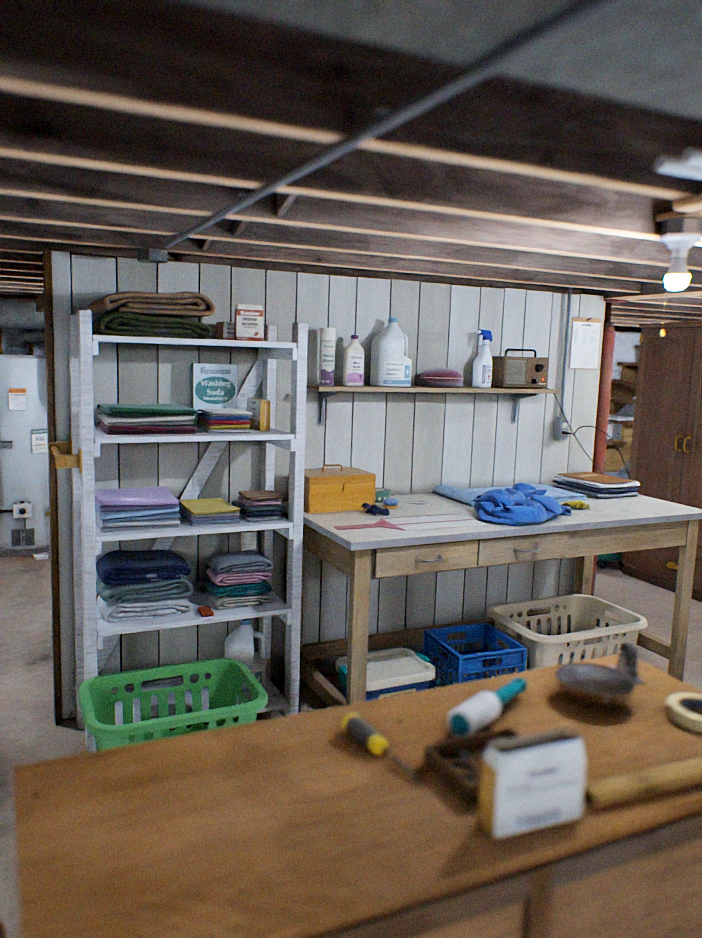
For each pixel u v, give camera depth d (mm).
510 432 3763
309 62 1176
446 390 3319
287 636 2972
